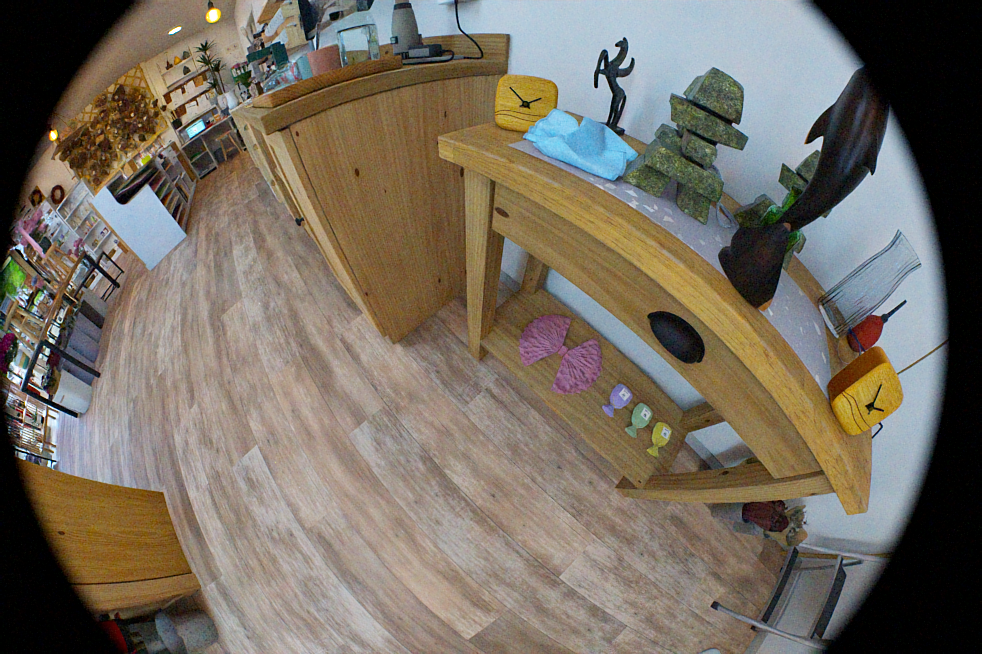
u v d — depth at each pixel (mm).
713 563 537
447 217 774
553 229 354
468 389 960
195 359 978
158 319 1116
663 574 565
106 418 671
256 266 1308
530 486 787
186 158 2103
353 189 489
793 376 140
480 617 547
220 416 844
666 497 519
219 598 412
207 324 1093
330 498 740
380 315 861
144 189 979
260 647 336
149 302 1208
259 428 841
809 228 208
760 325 170
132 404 779
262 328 1081
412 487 782
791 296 195
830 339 162
